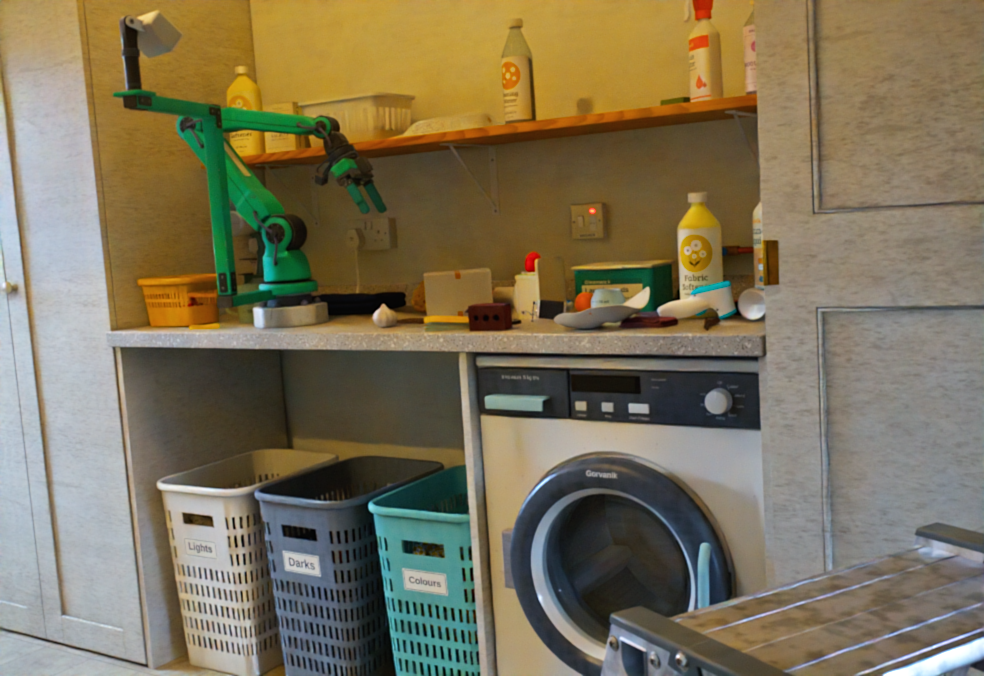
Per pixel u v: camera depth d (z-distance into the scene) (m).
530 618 2.156
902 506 1.733
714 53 2.230
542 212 2.724
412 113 2.902
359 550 2.530
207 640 2.812
